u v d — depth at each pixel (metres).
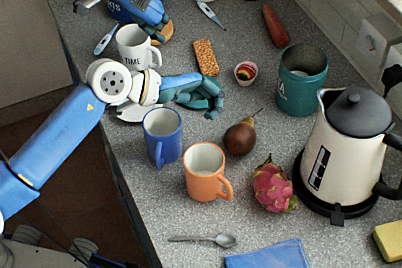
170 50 1.358
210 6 1.459
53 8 1.475
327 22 1.369
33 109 2.425
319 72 1.205
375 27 1.122
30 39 2.166
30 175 0.875
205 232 1.041
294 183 1.082
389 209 1.059
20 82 2.300
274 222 1.050
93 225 2.095
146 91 0.920
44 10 2.097
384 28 1.121
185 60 1.334
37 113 2.453
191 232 1.042
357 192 1.003
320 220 1.049
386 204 1.066
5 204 0.869
